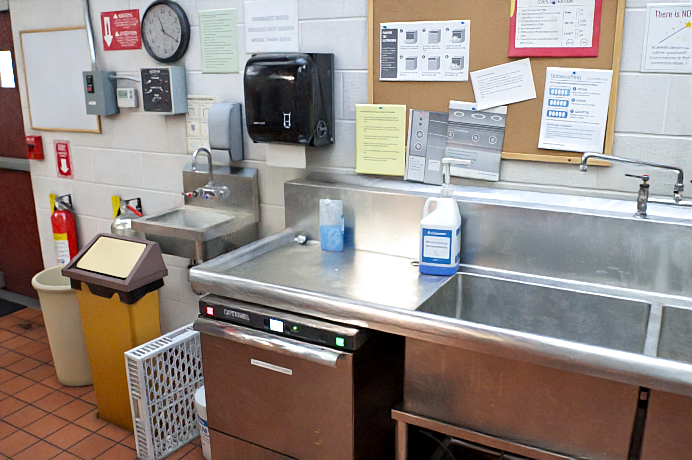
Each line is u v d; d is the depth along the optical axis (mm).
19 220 4175
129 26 2955
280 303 1942
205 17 2720
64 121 3346
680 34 1858
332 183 2531
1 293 4426
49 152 3489
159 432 2535
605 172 2066
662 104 1931
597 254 2018
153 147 3070
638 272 1967
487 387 1726
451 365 1765
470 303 2198
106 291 2562
